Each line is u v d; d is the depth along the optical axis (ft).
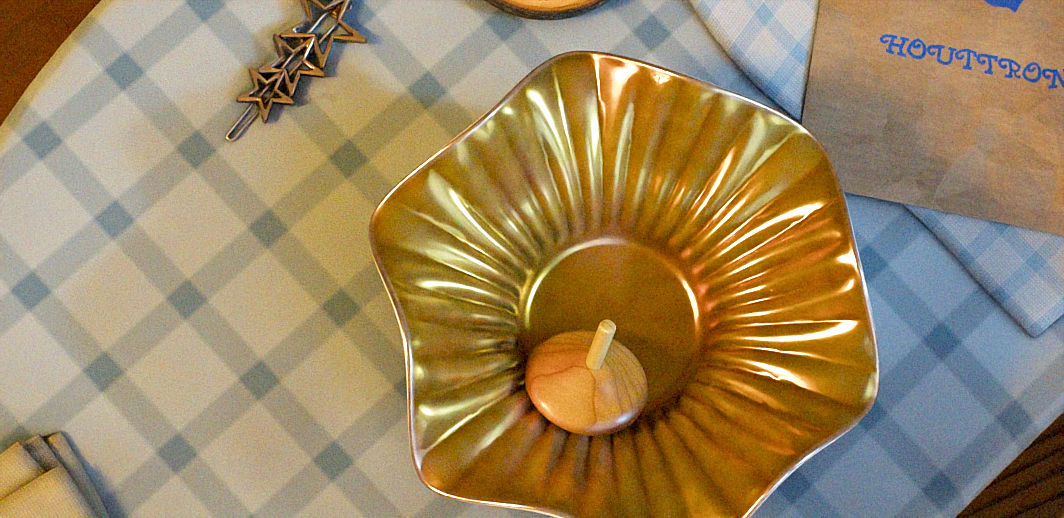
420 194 3.211
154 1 3.405
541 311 3.340
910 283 3.432
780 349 3.267
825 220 3.234
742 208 3.295
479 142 3.193
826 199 3.251
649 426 3.283
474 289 3.247
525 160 3.254
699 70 3.463
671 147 3.280
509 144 3.232
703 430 3.252
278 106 3.393
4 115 6.297
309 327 3.336
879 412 3.391
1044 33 3.516
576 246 3.359
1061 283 3.446
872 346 3.225
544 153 3.275
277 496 3.287
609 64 3.271
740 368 3.284
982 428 3.401
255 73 3.382
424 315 3.162
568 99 3.278
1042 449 4.805
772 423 3.204
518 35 3.447
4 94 6.308
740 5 3.480
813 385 3.239
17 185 3.335
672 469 3.221
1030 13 3.520
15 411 3.275
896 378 3.403
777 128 3.277
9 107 6.302
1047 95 3.498
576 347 3.259
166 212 3.348
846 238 3.207
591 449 3.235
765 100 3.464
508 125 3.213
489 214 3.257
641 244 3.367
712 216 3.315
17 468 3.231
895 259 3.437
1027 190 3.463
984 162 3.466
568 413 3.214
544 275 3.349
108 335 3.307
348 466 3.304
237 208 3.359
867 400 3.232
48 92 3.366
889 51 3.487
